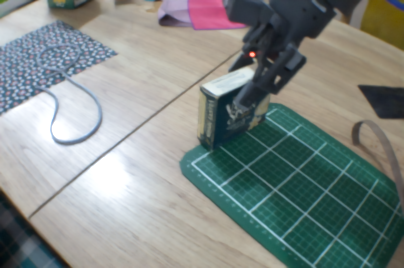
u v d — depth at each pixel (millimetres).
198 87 548
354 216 364
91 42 656
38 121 469
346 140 470
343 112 521
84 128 463
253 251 335
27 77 557
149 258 323
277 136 465
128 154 430
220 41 676
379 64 669
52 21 750
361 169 423
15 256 513
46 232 333
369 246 331
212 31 710
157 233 347
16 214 577
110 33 690
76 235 336
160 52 630
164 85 548
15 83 543
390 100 552
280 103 527
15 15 804
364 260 318
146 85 546
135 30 702
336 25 811
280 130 475
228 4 314
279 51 362
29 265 503
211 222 361
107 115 486
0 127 455
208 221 362
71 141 436
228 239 345
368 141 471
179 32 699
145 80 557
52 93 514
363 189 396
